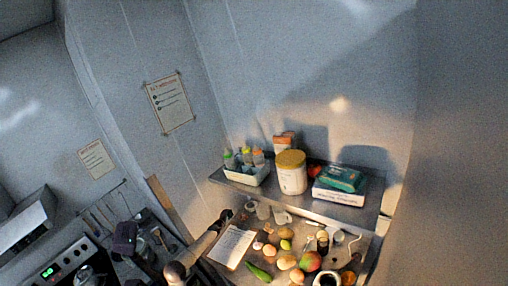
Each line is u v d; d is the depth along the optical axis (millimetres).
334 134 739
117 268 1155
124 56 725
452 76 142
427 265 143
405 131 515
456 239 98
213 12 788
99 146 1248
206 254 1108
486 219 62
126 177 1436
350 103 622
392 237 489
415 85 423
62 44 922
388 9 364
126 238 708
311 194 730
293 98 788
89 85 811
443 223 136
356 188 566
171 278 685
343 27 491
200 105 1063
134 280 757
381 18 394
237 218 1310
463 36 95
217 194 1266
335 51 558
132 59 753
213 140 1171
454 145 141
